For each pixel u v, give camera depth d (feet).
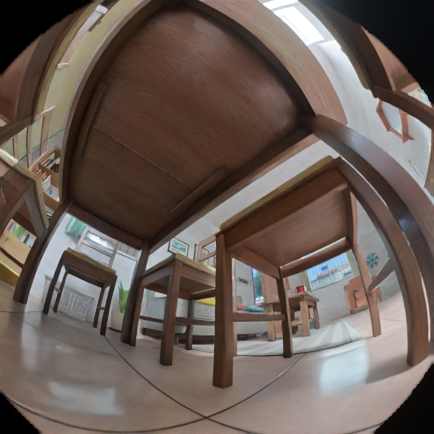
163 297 4.570
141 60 0.749
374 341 0.541
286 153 1.437
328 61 1.922
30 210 0.996
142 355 1.483
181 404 0.433
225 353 0.847
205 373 1.057
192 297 3.381
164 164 1.937
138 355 1.428
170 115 1.379
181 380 0.816
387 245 0.390
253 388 0.629
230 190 1.952
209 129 1.533
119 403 0.293
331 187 0.774
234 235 1.377
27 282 1.165
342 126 0.718
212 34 0.538
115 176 2.052
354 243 1.263
